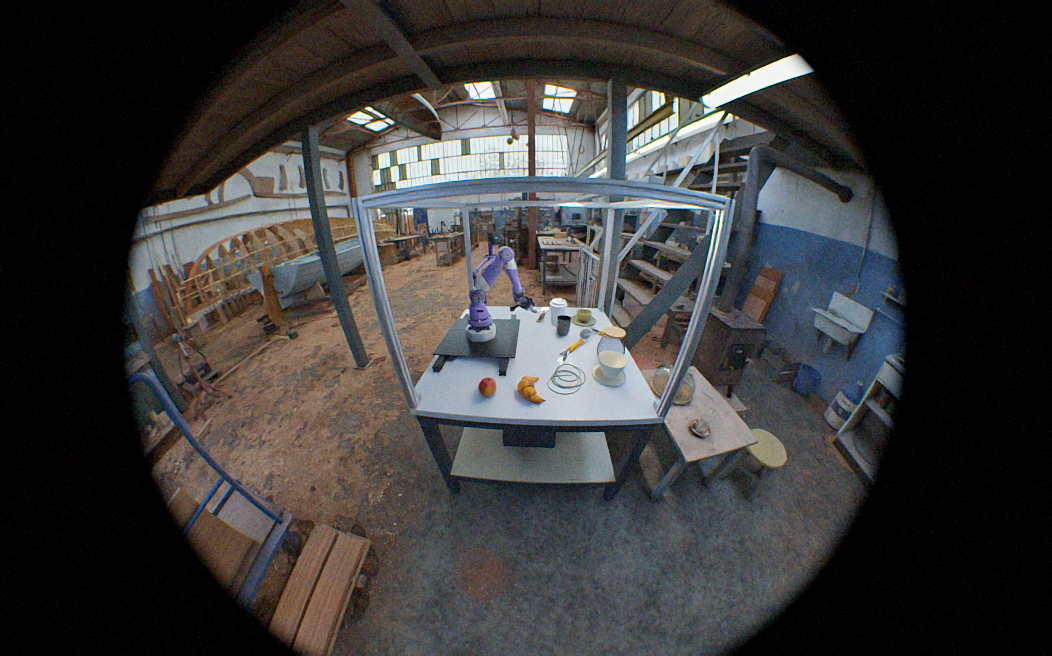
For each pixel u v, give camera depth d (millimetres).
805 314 1517
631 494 1026
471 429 1215
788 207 1559
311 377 1908
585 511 978
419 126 6287
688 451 776
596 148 8630
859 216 733
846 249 952
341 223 6463
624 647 399
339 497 969
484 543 856
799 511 612
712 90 751
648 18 488
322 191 1390
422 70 861
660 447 1264
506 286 4296
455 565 756
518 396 816
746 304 2317
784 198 1583
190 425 1024
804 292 1518
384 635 430
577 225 10157
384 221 11350
